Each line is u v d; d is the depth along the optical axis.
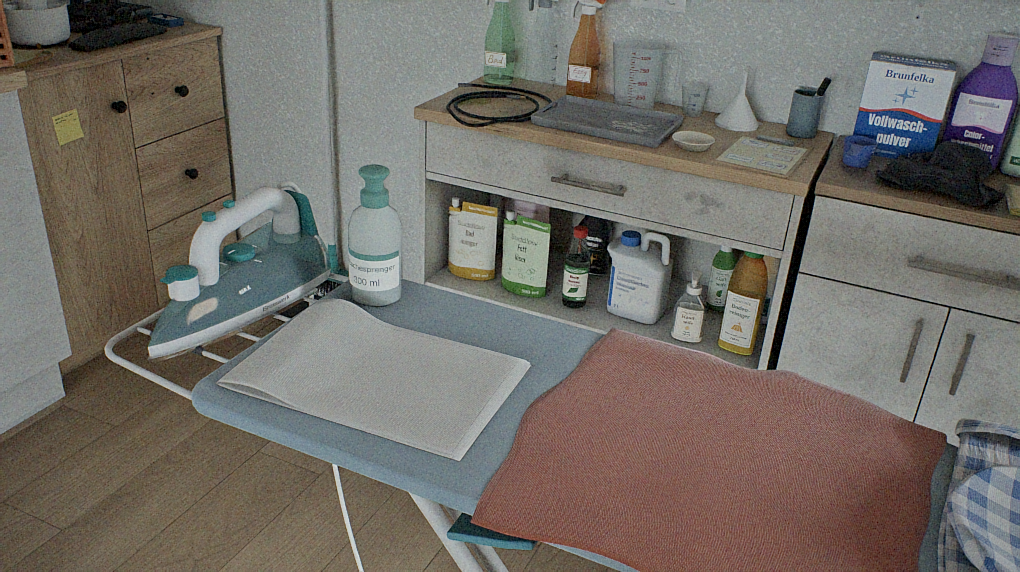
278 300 1.136
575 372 1.031
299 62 2.643
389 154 2.638
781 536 0.808
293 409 0.940
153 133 2.569
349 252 1.126
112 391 2.476
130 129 2.490
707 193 1.866
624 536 0.797
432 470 0.865
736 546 0.794
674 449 0.914
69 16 2.591
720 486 0.866
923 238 1.725
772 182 1.780
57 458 2.215
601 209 1.988
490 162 2.062
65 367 2.527
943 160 1.744
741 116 2.038
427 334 1.079
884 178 1.778
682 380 1.029
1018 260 1.667
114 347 2.675
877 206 1.744
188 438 2.312
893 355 1.845
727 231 1.881
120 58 2.385
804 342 1.918
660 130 1.990
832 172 1.820
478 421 0.930
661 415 0.965
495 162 2.056
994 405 1.797
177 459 2.236
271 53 2.674
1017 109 1.829
